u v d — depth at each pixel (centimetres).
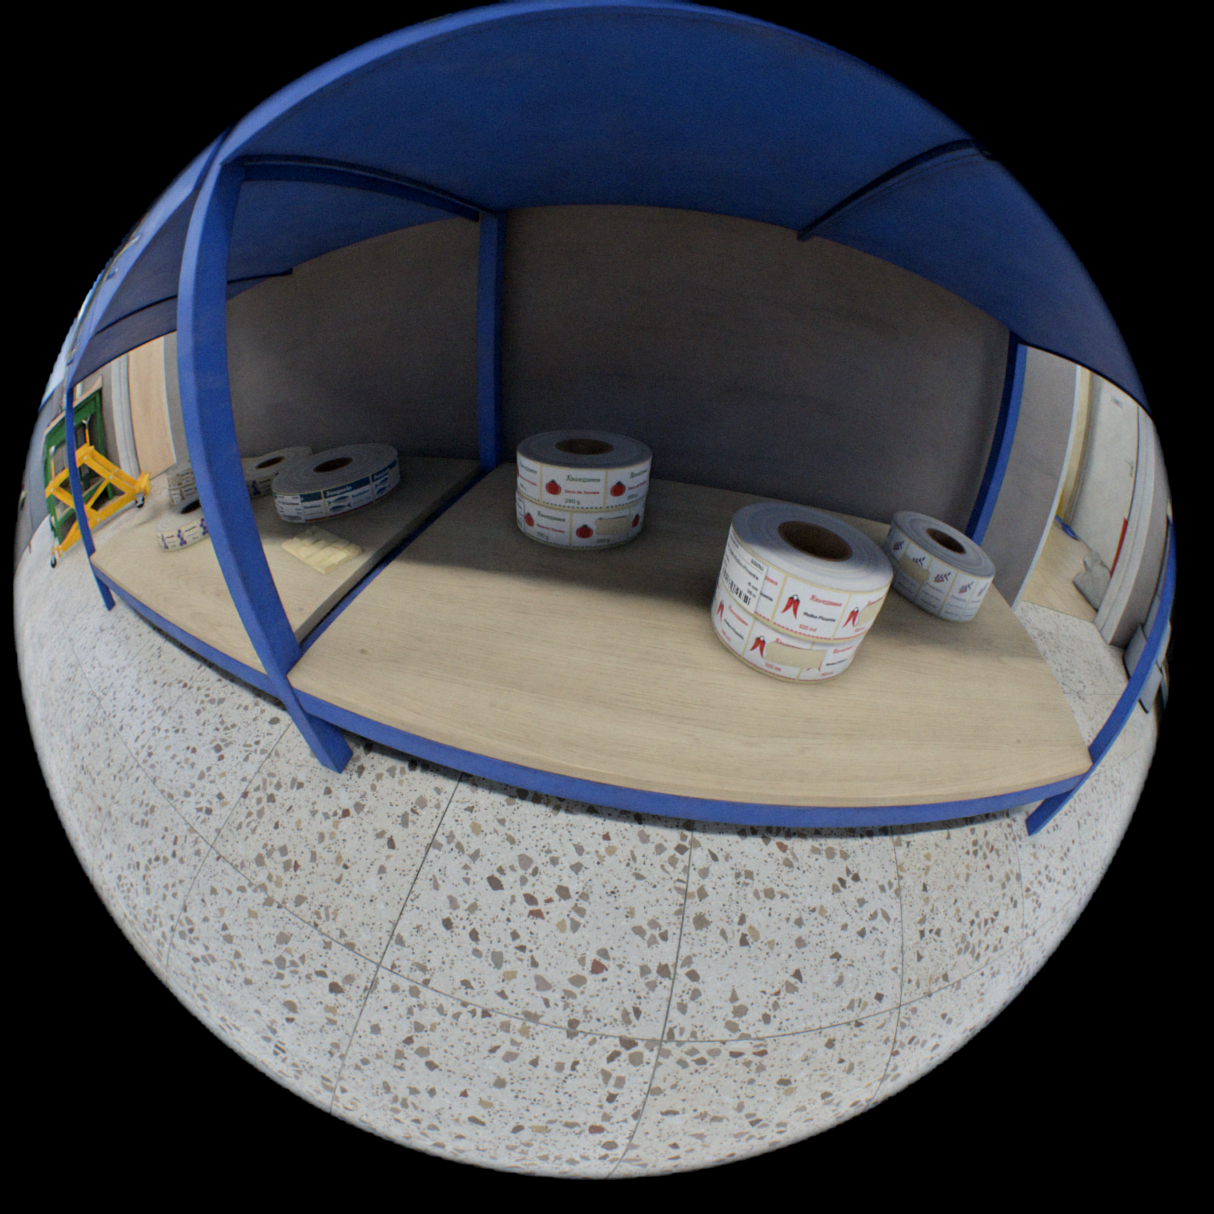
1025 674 41.2
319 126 11.9
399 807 46.1
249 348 87.3
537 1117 14.9
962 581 48.3
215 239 14.4
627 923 36.8
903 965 25.8
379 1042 19.8
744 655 44.0
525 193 45.9
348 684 38.2
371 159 23.5
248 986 18.1
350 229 48.6
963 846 37.7
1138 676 15.6
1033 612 90.0
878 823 32.1
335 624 45.3
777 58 6.5
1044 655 72.0
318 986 23.4
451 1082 17.6
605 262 68.4
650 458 60.7
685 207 49.4
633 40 8.0
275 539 61.3
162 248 14.4
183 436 110.2
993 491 65.3
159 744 41.4
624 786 33.9
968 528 74.3
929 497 77.9
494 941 33.9
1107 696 52.3
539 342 79.9
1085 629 82.3
